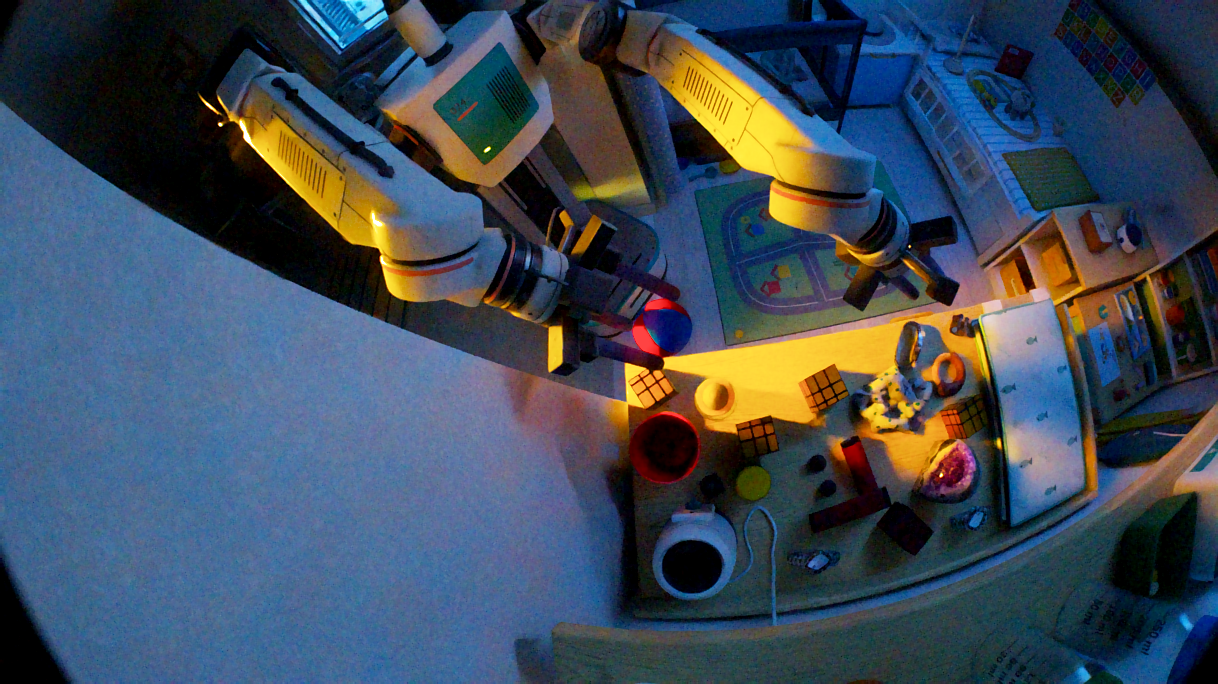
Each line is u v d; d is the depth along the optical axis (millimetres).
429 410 230
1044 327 412
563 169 1499
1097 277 613
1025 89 1052
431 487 212
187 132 1398
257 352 116
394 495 180
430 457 219
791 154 247
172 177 1661
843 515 436
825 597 393
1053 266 847
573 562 383
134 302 58
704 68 316
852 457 478
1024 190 930
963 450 384
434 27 508
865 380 539
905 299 1325
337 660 94
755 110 280
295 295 142
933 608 143
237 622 59
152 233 66
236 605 63
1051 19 699
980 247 1227
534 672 239
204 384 87
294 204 1861
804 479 514
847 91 1356
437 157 629
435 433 230
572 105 1153
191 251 86
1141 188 517
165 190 1652
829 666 151
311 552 113
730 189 1733
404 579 162
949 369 495
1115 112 551
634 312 1524
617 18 402
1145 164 462
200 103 1266
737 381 601
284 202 1832
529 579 289
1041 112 990
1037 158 927
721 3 1489
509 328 1792
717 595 478
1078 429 326
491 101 647
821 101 1524
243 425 101
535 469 354
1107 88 547
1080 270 650
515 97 688
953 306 1249
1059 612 88
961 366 476
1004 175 990
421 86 535
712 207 1723
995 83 1100
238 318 109
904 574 375
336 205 233
